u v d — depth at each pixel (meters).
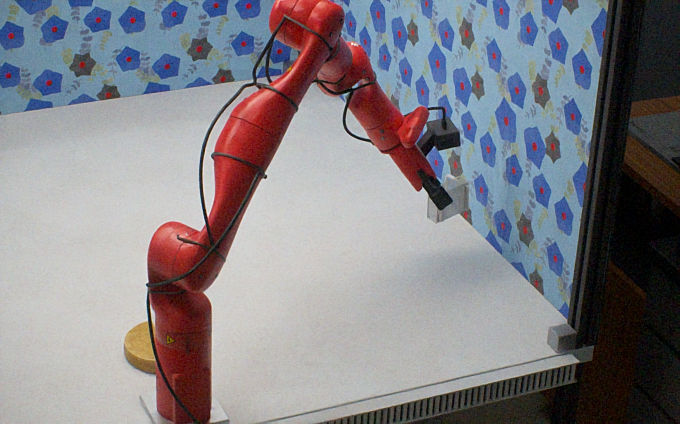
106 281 2.931
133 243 3.061
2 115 3.544
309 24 2.450
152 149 3.425
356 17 3.548
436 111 3.251
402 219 3.197
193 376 2.497
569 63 2.738
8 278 2.923
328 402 2.624
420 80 3.297
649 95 4.059
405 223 3.182
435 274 3.010
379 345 2.784
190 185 3.285
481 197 3.127
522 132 2.932
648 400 3.084
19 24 3.464
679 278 2.912
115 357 2.711
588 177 2.666
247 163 2.415
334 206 3.232
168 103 3.638
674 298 2.941
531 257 2.977
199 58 3.696
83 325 2.795
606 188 2.664
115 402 2.595
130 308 2.853
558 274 2.893
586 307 2.761
